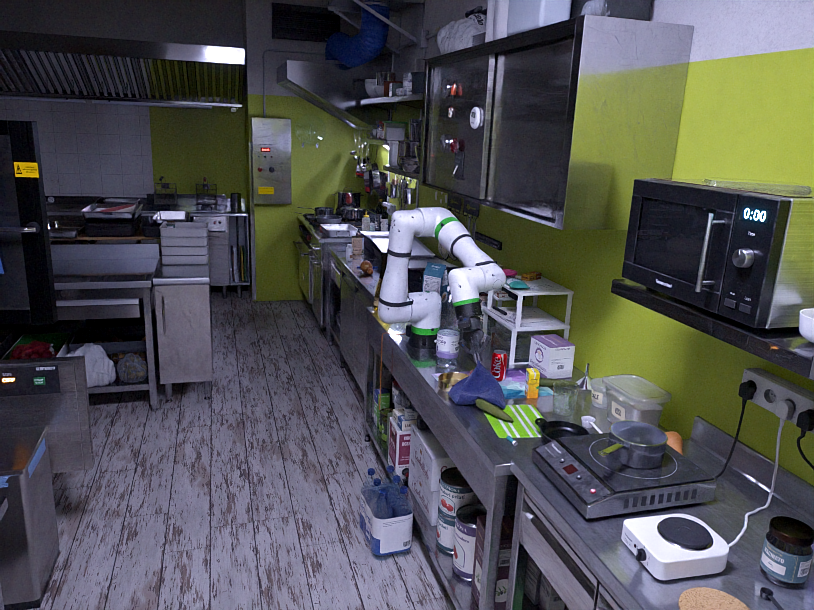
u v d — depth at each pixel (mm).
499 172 2660
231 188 7018
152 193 6808
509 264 3436
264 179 6221
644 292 1719
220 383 4543
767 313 1371
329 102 5423
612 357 2560
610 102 2048
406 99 4117
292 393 4429
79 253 4313
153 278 3903
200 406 4166
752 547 1561
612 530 1604
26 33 5381
